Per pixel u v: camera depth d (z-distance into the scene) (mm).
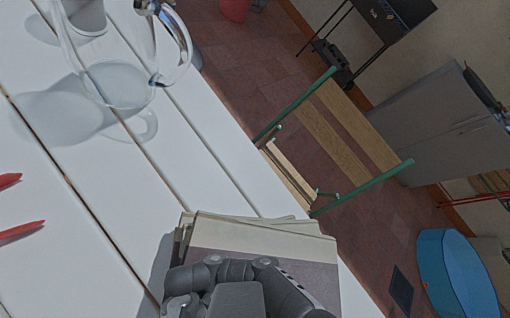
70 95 297
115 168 288
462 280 1903
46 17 328
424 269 1622
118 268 247
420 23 1581
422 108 1602
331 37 2201
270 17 2155
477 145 1487
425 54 1758
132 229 269
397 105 1709
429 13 1542
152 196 296
